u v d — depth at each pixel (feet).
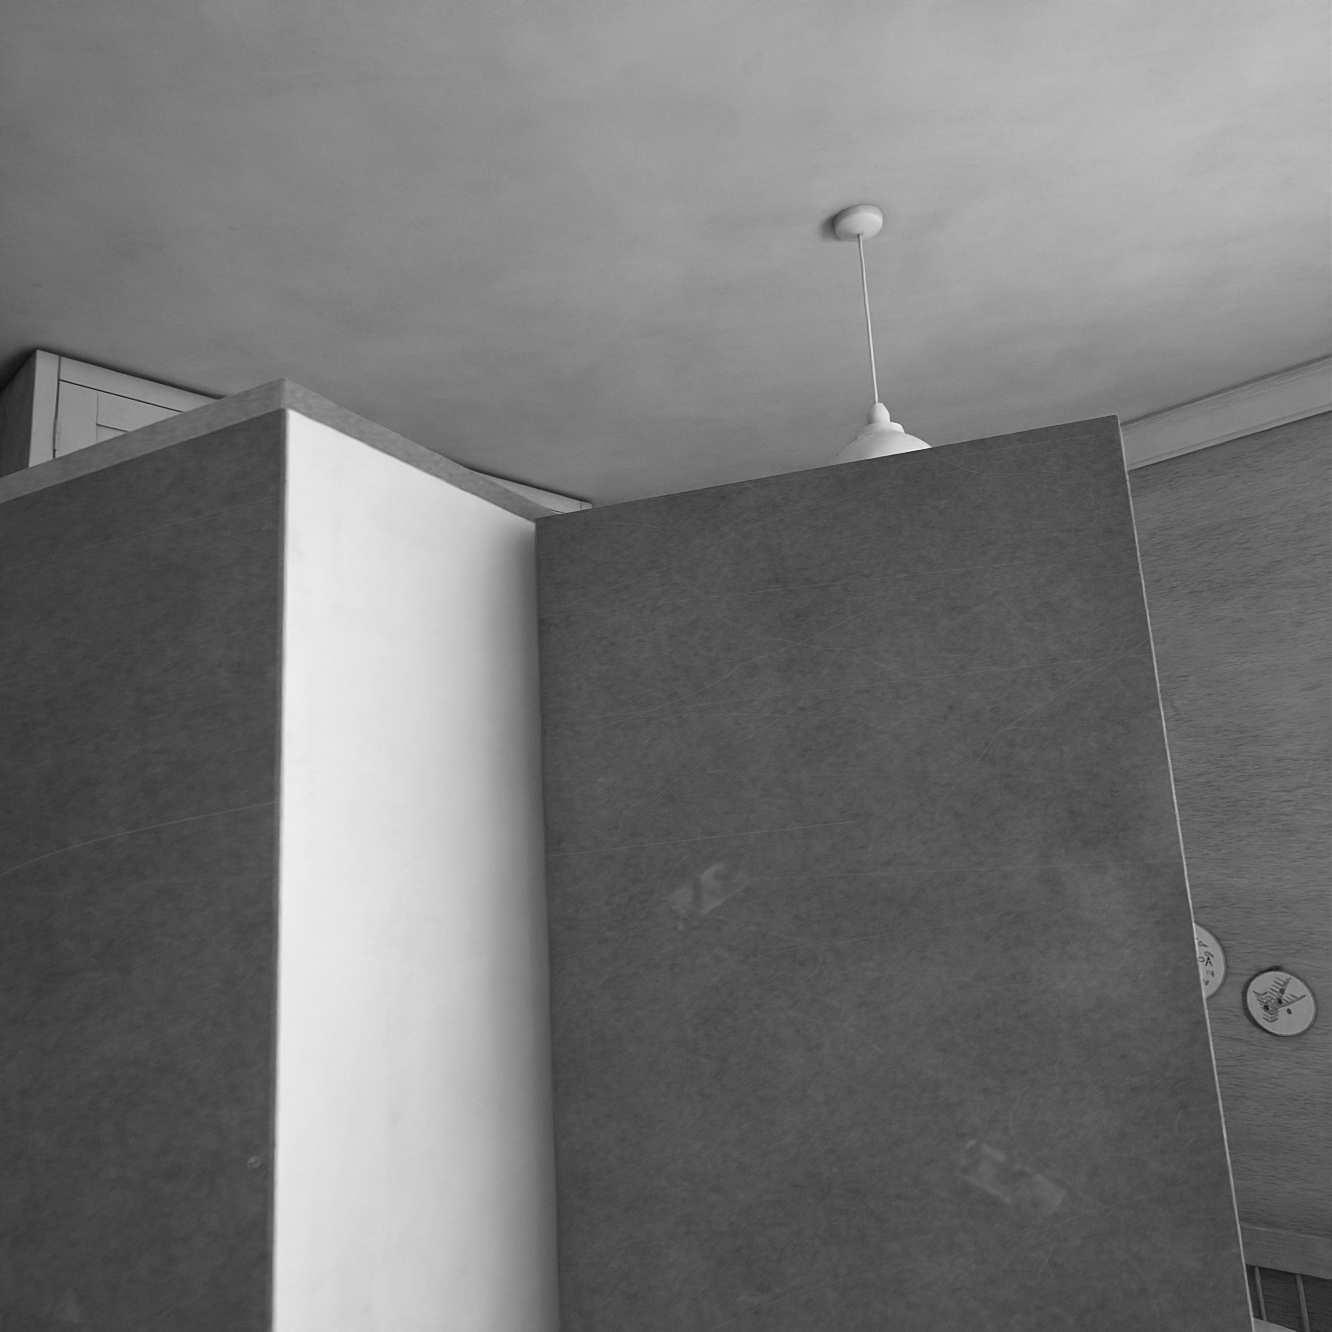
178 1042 1.755
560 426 10.252
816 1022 2.057
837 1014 2.046
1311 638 9.783
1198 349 9.418
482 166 6.534
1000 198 7.131
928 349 9.144
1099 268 8.041
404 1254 1.845
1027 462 2.102
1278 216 7.510
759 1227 2.028
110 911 1.880
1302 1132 9.432
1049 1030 1.919
